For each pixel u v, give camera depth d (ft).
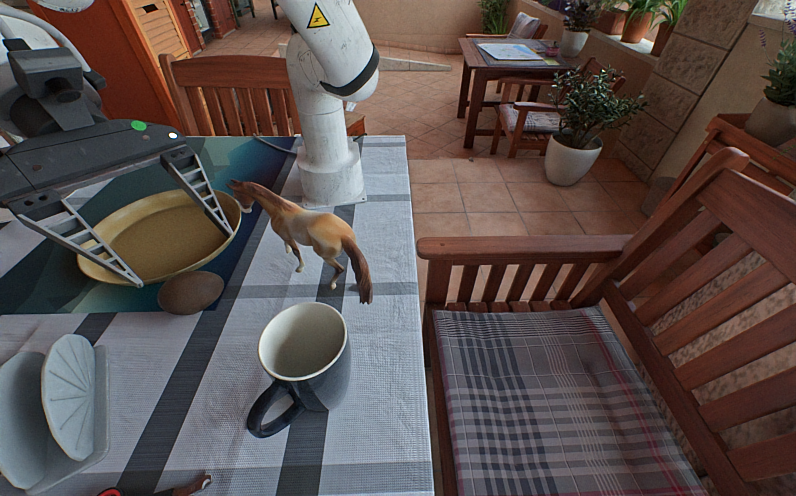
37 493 0.999
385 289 1.601
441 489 3.099
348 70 1.360
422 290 4.837
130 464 1.068
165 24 5.284
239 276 1.657
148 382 1.263
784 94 3.536
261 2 24.846
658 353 2.184
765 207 1.719
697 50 5.785
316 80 1.533
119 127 1.004
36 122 0.872
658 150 6.637
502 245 2.540
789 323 1.581
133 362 1.320
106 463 1.069
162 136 1.068
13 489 1.016
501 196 6.616
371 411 1.190
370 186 2.264
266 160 2.495
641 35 7.879
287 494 1.014
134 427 1.147
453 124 11.347
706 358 1.912
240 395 1.230
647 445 2.029
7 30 0.767
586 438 2.020
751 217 1.773
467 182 6.979
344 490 1.022
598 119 6.032
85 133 0.947
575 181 6.765
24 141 0.864
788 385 1.555
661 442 2.037
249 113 3.562
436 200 6.490
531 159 7.736
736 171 1.916
